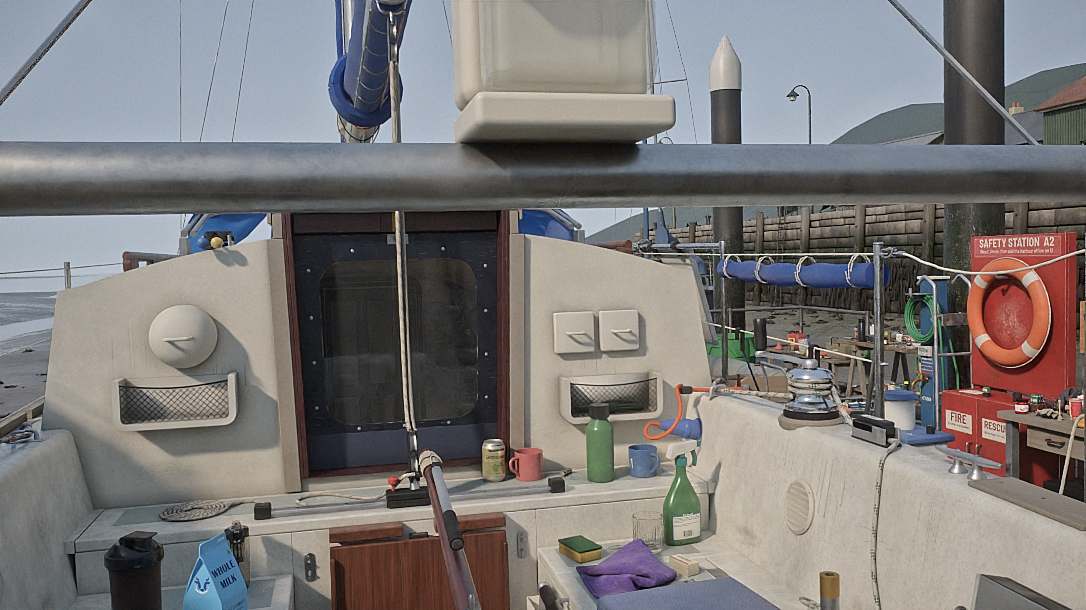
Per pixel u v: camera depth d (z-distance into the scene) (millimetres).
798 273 2755
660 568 2034
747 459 2266
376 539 2211
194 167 292
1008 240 5528
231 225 3145
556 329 2560
